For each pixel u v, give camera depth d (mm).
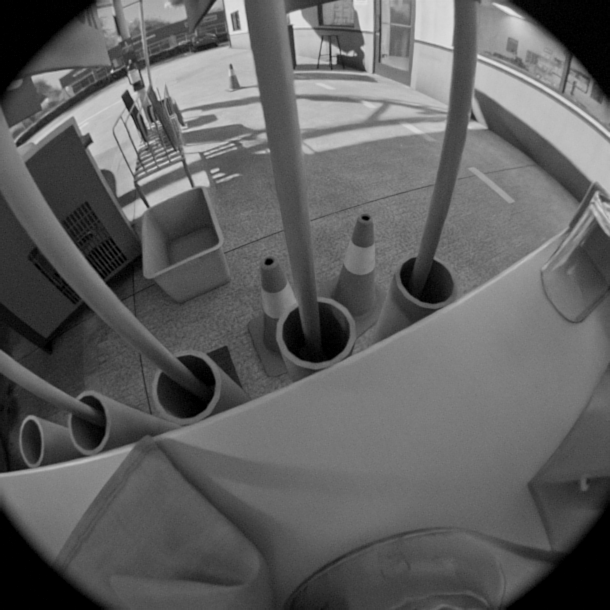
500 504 65
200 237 1433
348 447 87
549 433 76
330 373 102
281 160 71
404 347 105
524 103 1609
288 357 138
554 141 1538
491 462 76
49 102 48716
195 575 56
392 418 91
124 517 67
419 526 68
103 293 76
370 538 68
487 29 3946
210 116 2567
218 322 1152
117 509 69
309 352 171
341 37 3426
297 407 96
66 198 782
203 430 92
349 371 101
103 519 66
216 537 59
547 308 107
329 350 209
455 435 84
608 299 104
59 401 99
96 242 1338
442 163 100
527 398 86
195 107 2911
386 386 97
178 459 86
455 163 96
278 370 1014
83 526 62
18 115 78
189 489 72
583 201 116
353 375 101
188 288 1151
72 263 61
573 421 75
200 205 1354
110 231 1051
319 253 1314
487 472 74
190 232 1448
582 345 93
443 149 95
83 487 74
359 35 3046
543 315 105
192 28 117
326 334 187
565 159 1521
